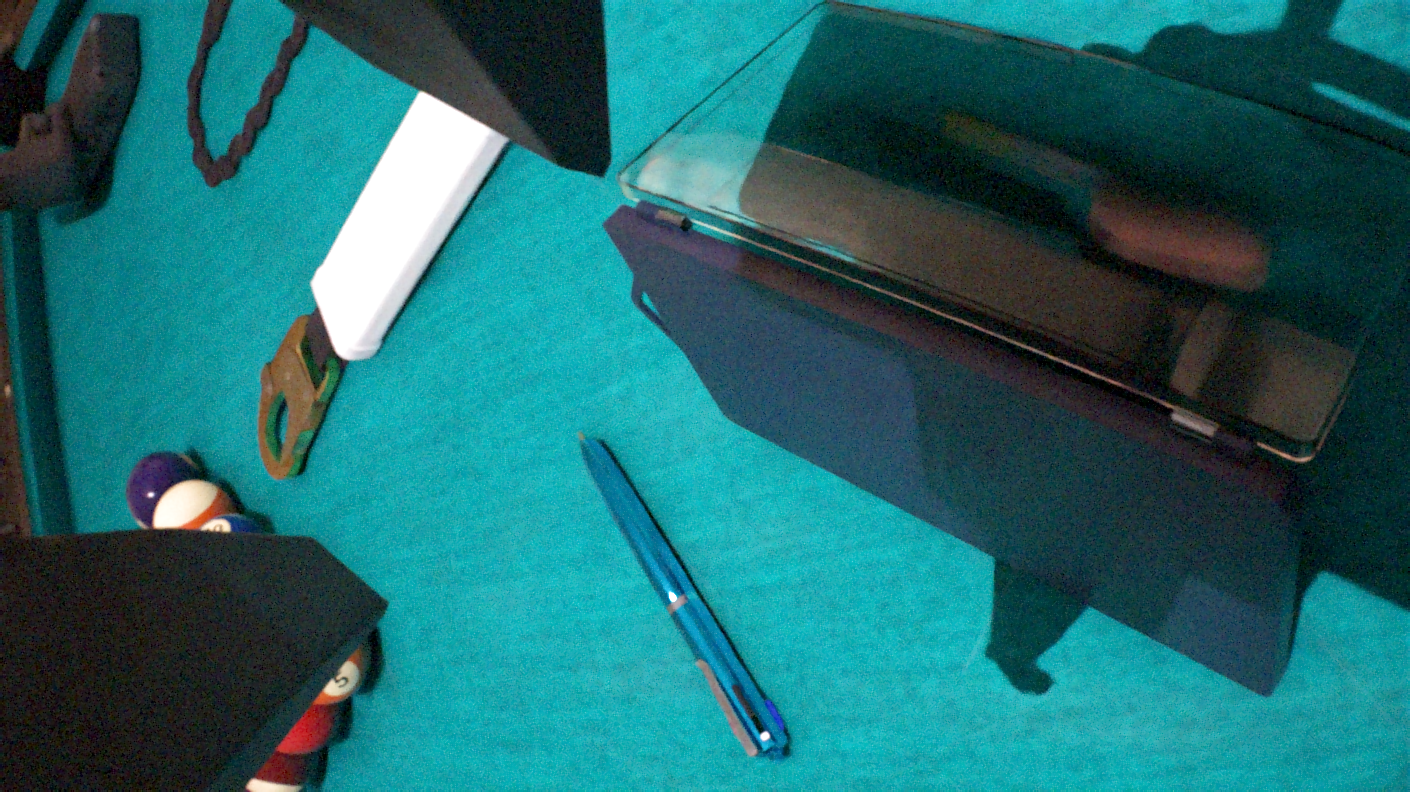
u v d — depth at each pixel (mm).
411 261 517
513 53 53
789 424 356
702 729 429
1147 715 301
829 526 379
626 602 454
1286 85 257
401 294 536
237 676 77
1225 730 283
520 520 499
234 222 694
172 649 76
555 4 54
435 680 563
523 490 495
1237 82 267
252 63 665
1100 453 234
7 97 1122
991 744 339
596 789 479
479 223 503
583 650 476
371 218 528
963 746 346
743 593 409
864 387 294
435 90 72
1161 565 254
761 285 288
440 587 550
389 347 565
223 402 725
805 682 391
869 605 369
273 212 651
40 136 809
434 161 487
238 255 692
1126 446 224
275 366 636
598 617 467
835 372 299
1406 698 243
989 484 287
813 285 279
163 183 787
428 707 571
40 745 61
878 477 339
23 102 1138
